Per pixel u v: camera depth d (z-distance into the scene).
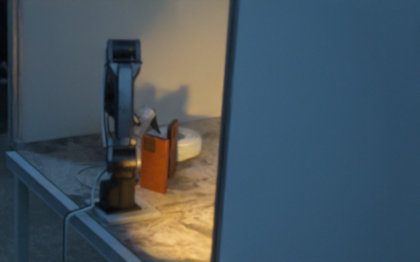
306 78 1.841
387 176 2.025
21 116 2.871
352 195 1.998
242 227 1.894
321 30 1.819
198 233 2.351
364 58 1.889
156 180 2.582
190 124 3.150
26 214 2.973
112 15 2.928
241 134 1.816
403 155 2.026
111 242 2.298
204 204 2.523
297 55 1.813
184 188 2.624
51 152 2.866
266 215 1.911
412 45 1.934
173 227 2.381
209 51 3.128
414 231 2.119
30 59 2.856
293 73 1.823
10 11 2.765
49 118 2.949
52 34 2.861
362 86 1.911
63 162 2.789
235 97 1.782
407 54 1.936
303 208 1.949
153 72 3.060
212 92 3.187
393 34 1.902
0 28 5.959
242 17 1.730
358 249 2.059
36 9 2.811
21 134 2.891
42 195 2.640
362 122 1.943
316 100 1.870
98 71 2.971
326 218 1.987
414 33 1.926
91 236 2.375
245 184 1.861
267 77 1.799
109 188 2.403
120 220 2.385
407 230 2.108
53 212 4.662
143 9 2.969
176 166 2.782
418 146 2.037
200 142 2.852
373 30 1.876
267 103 1.819
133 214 2.415
